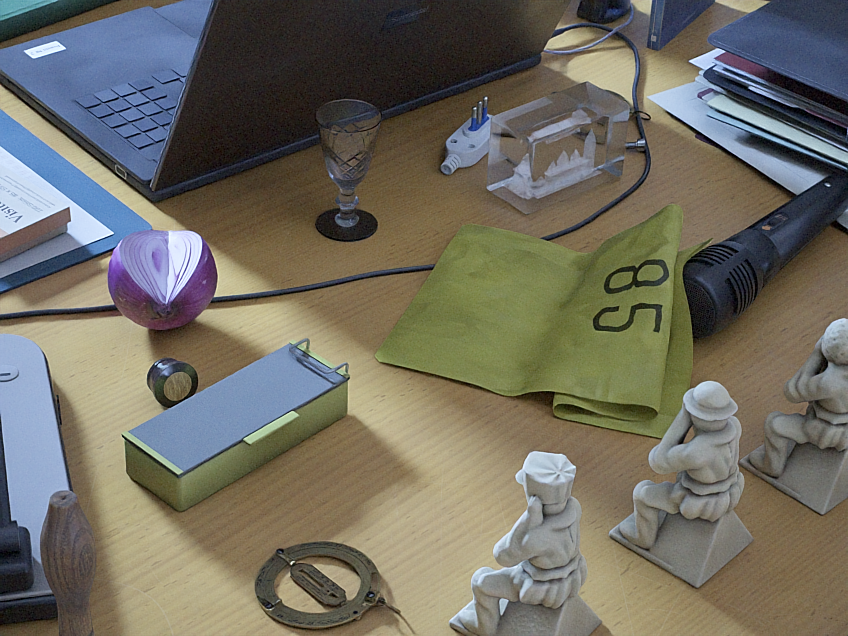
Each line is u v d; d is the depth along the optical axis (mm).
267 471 1146
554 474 974
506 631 1025
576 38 1632
